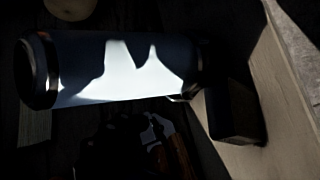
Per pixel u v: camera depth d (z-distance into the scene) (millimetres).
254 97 427
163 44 398
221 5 496
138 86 378
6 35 873
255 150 421
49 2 614
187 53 416
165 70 393
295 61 1203
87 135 611
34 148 699
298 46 1208
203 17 511
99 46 343
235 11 480
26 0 794
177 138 471
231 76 462
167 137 487
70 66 318
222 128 360
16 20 858
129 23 605
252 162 420
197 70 428
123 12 621
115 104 584
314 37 1181
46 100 317
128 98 391
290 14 1250
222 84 371
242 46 462
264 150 414
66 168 626
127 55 360
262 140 409
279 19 1271
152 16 575
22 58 327
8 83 817
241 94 395
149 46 384
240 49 462
